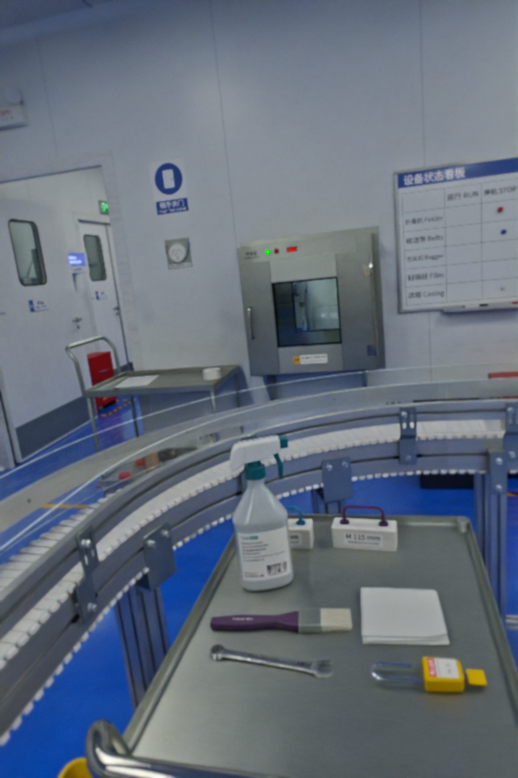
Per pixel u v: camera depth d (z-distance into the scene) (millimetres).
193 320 3490
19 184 4980
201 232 3335
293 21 2929
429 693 630
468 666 664
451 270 3038
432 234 3015
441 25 2773
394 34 2832
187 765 461
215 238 3324
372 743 573
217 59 3068
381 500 2948
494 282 3000
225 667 706
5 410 4158
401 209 3021
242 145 3151
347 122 2989
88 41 3214
